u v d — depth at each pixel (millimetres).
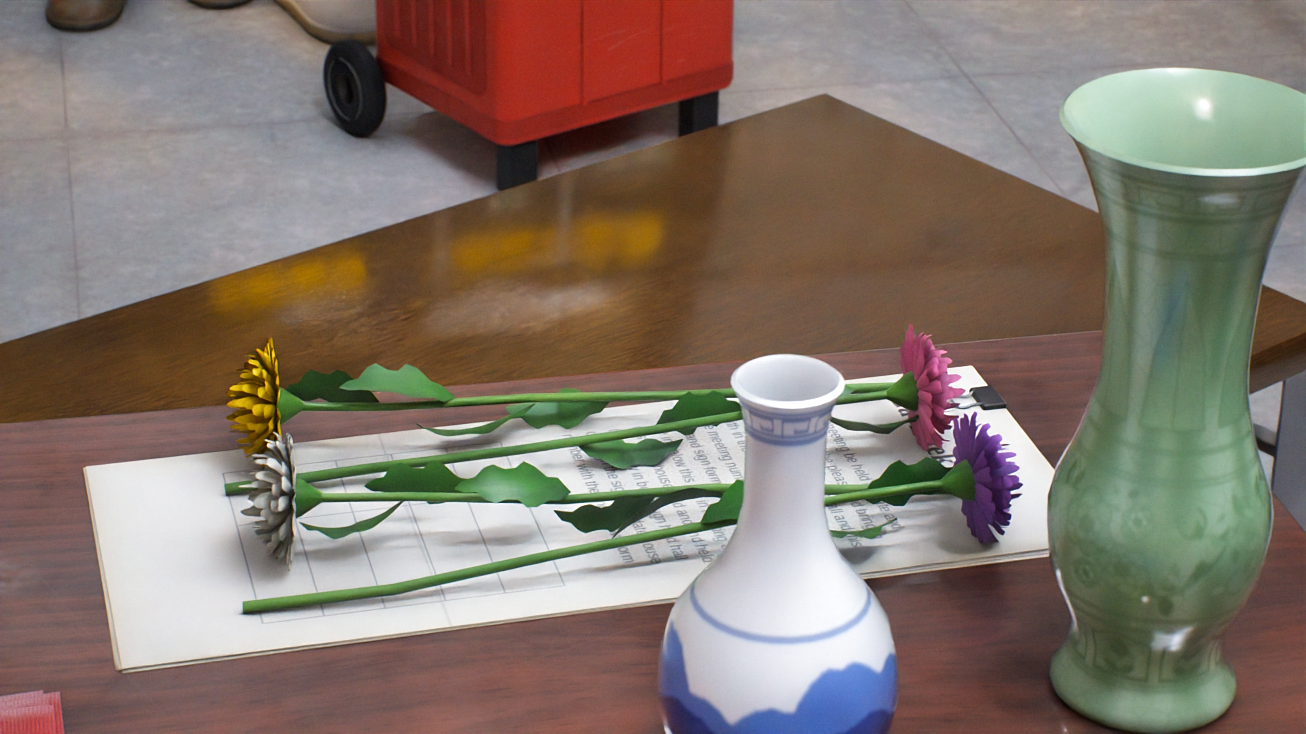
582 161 3671
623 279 2322
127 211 3518
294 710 1131
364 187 3591
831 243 2388
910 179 2509
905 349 1324
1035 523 1263
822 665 1024
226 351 2201
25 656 1163
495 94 3490
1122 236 1046
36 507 1270
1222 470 1078
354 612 1193
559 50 3504
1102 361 1088
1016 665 1165
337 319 2252
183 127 3758
